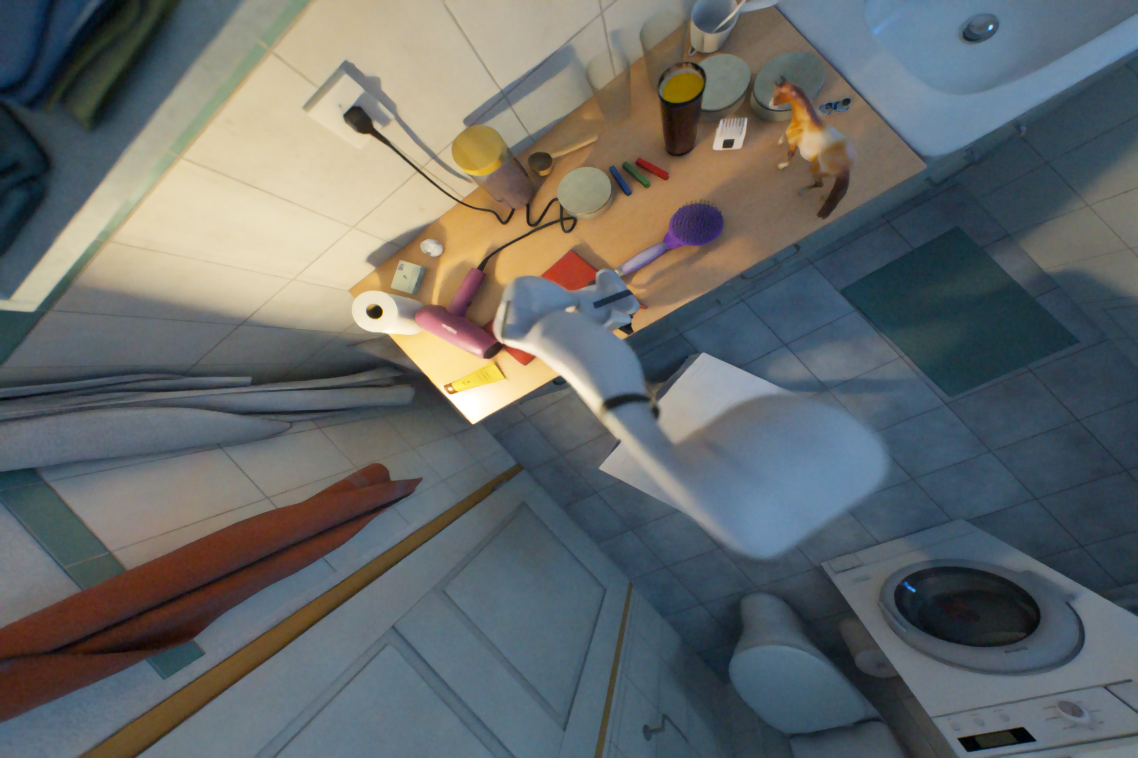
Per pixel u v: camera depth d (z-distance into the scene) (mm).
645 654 1515
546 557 1454
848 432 169
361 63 449
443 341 831
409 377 1655
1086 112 882
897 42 671
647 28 600
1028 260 1263
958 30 653
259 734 594
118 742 506
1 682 432
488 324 788
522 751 875
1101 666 841
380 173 608
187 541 709
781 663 1247
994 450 1390
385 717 731
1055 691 839
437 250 773
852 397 1459
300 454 1007
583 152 694
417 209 727
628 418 236
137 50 260
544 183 720
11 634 450
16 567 551
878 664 1422
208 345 800
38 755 466
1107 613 927
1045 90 543
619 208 699
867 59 580
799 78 576
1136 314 1128
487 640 1021
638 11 564
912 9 655
